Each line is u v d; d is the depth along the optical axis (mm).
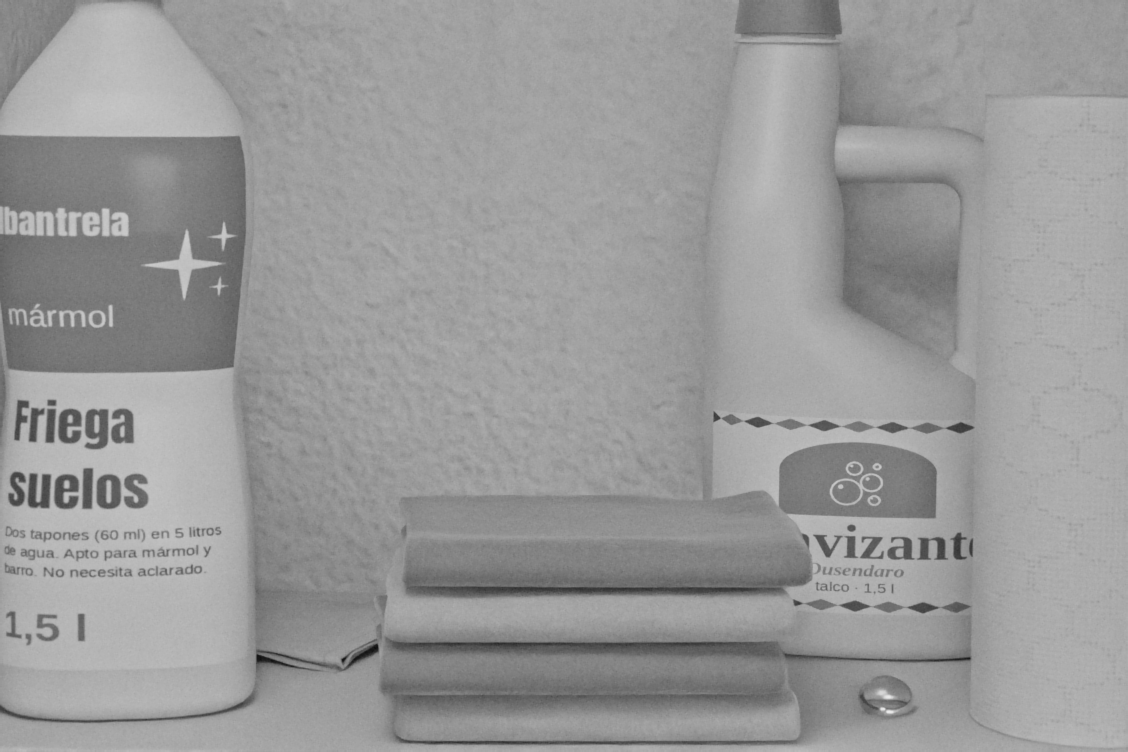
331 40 1124
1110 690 895
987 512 917
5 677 925
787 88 1016
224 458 924
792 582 883
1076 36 1109
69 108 898
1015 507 904
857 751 890
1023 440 899
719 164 1033
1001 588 912
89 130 896
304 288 1137
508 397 1138
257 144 1131
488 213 1130
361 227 1133
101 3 911
